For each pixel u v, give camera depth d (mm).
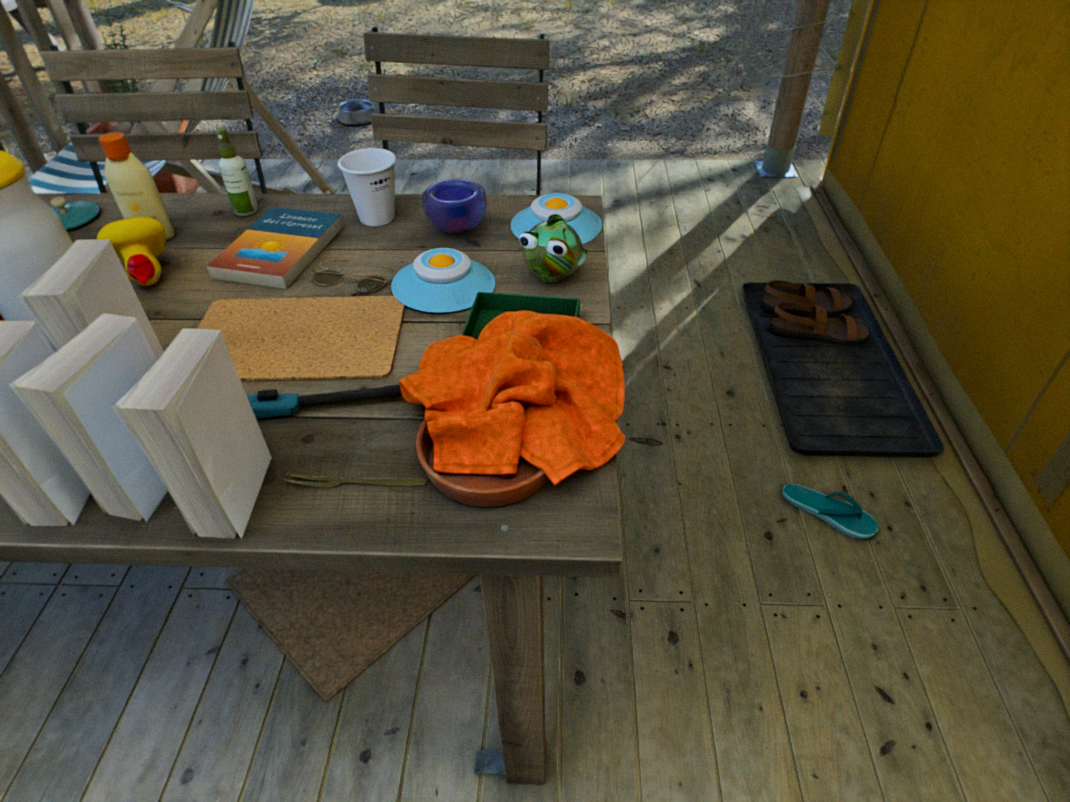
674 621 1441
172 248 1113
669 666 1370
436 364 791
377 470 754
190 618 1464
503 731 1065
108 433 647
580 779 1221
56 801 1209
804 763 1235
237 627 1447
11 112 2340
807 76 2679
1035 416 1528
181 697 1340
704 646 1399
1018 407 1590
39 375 607
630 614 1455
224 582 1527
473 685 1348
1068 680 1333
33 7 2428
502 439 726
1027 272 1568
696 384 1979
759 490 1692
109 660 1398
